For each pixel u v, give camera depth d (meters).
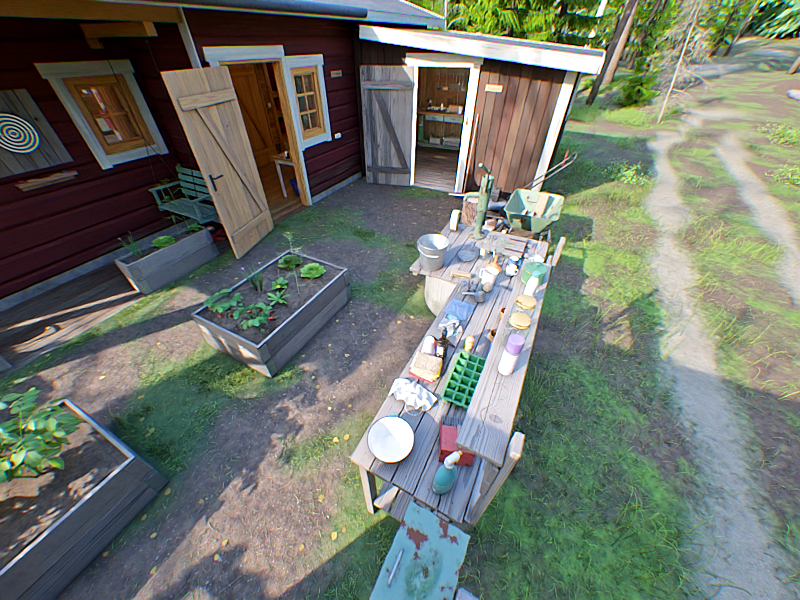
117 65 3.484
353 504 1.898
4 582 1.369
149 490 1.884
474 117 4.864
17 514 1.544
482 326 1.933
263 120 6.673
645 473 2.007
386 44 4.849
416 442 1.377
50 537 1.478
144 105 3.812
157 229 4.389
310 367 2.694
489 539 1.743
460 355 1.722
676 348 2.629
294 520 1.839
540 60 3.857
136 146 3.882
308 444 2.185
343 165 5.837
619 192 5.691
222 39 3.345
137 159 3.934
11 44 2.834
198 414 2.364
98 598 1.583
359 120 5.806
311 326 2.895
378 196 5.648
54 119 3.207
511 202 4.025
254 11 3.210
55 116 3.206
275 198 5.607
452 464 1.077
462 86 7.050
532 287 1.176
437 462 1.312
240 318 2.634
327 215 5.040
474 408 0.905
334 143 5.426
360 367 2.696
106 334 3.011
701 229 4.466
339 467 2.063
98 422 2.157
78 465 1.725
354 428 2.271
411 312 3.236
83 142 3.462
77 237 3.654
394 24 5.890
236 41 3.469
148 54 3.478
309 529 1.805
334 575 1.648
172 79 2.799
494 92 4.538
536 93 4.313
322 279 3.075
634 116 10.769
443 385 1.604
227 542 1.761
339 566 1.676
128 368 2.698
